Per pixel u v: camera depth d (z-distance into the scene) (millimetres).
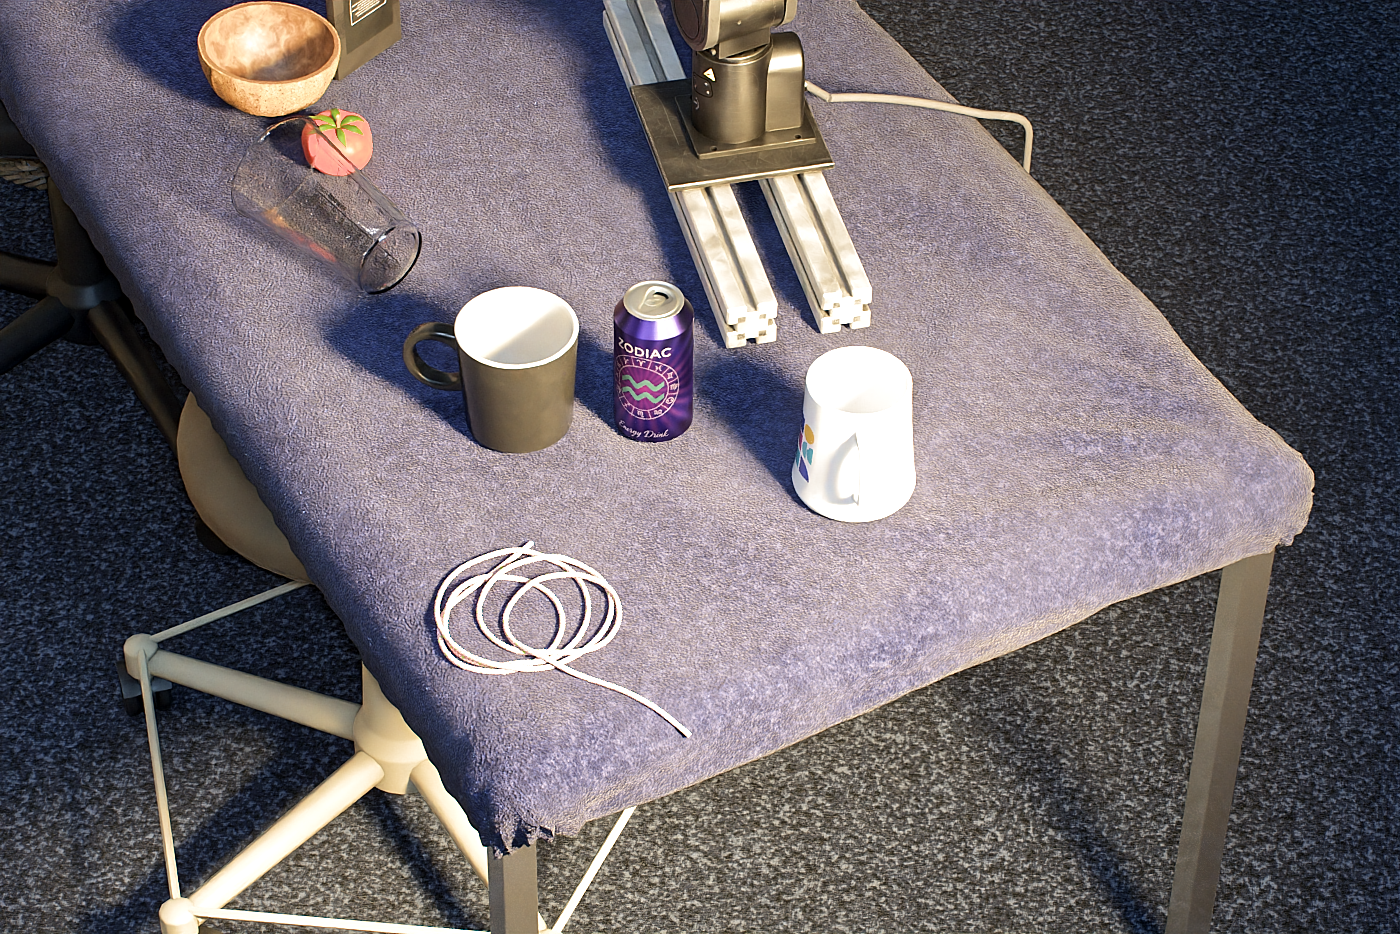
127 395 3637
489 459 2625
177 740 3286
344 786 3108
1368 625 3418
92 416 3613
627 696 2450
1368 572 3471
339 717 3168
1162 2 4172
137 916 3131
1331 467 3582
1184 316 3752
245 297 2757
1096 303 2761
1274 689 3353
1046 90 4042
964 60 4082
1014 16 4147
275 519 2691
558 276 2782
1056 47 4103
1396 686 3358
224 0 3048
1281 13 4159
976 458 2634
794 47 2798
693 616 2508
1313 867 3191
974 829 3219
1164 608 3431
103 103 2938
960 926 3135
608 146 2902
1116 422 2664
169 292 2782
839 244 2747
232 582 3440
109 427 3601
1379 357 3708
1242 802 3248
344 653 3371
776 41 2799
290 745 3283
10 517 3502
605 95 2952
